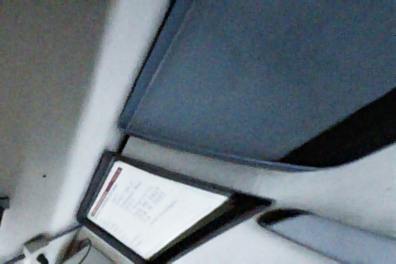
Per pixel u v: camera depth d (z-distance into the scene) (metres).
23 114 0.173
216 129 0.249
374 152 0.170
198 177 0.280
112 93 0.257
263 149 0.228
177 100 0.268
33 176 0.247
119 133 0.361
